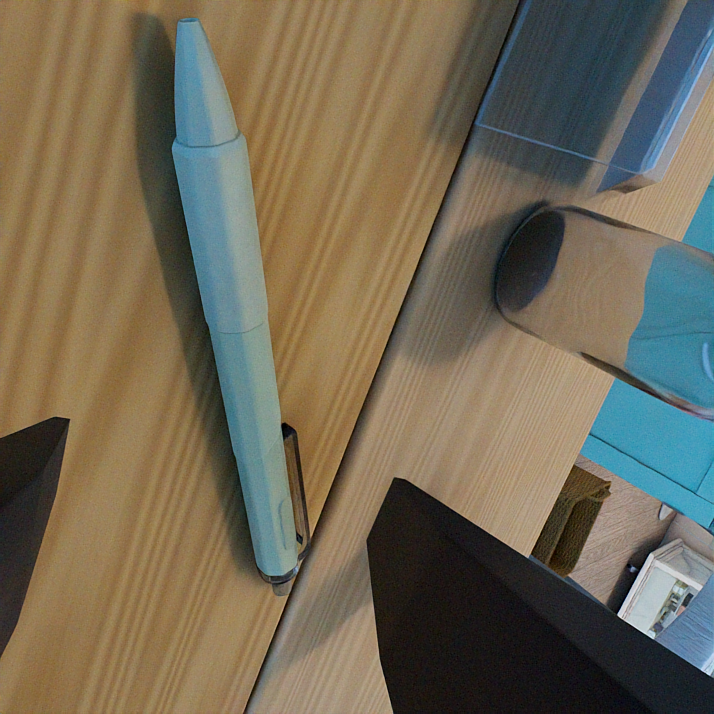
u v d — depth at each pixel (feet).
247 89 0.408
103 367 0.422
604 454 5.637
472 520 0.902
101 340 0.413
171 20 0.360
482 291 0.680
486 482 0.881
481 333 0.713
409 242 0.572
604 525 10.791
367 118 0.482
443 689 0.214
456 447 0.783
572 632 0.176
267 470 0.513
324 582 0.710
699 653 5.339
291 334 0.522
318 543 0.675
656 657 0.174
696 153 0.893
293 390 0.551
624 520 11.512
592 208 0.763
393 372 0.634
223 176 0.375
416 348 0.643
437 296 0.630
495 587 0.199
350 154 0.486
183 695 0.626
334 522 0.674
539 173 0.660
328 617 0.747
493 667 0.195
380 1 0.447
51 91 0.335
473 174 0.590
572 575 10.754
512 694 0.186
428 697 0.221
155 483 0.492
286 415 0.559
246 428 0.486
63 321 0.391
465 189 0.591
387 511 0.275
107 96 0.355
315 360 0.554
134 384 0.443
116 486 0.469
